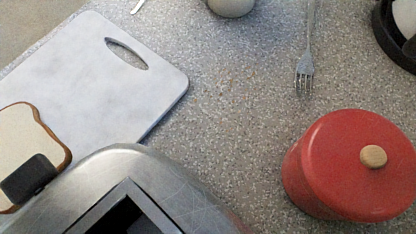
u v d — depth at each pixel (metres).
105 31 0.423
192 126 0.385
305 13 0.448
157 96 0.388
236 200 0.353
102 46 0.414
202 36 0.433
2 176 0.338
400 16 0.393
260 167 0.367
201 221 0.166
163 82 0.395
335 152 0.271
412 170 0.268
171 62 0.418
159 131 0.383
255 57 0.421
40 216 0.167
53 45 0.414
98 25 0.426
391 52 0.412
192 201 0.170
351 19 0.444
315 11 0.449
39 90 0.390
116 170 0.176
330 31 0.437
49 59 0.406
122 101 0.385
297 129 0.384
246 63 0.418
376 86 0.406
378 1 0.442
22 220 0.166
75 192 0.172
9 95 0.388
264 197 0.354
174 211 0.168
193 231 0.164
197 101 0.397
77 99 0.386
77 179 0.174
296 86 0.399
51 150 0.349
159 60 0.406
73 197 0.171
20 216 0.167
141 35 0.433
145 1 0.455
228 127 0.385
